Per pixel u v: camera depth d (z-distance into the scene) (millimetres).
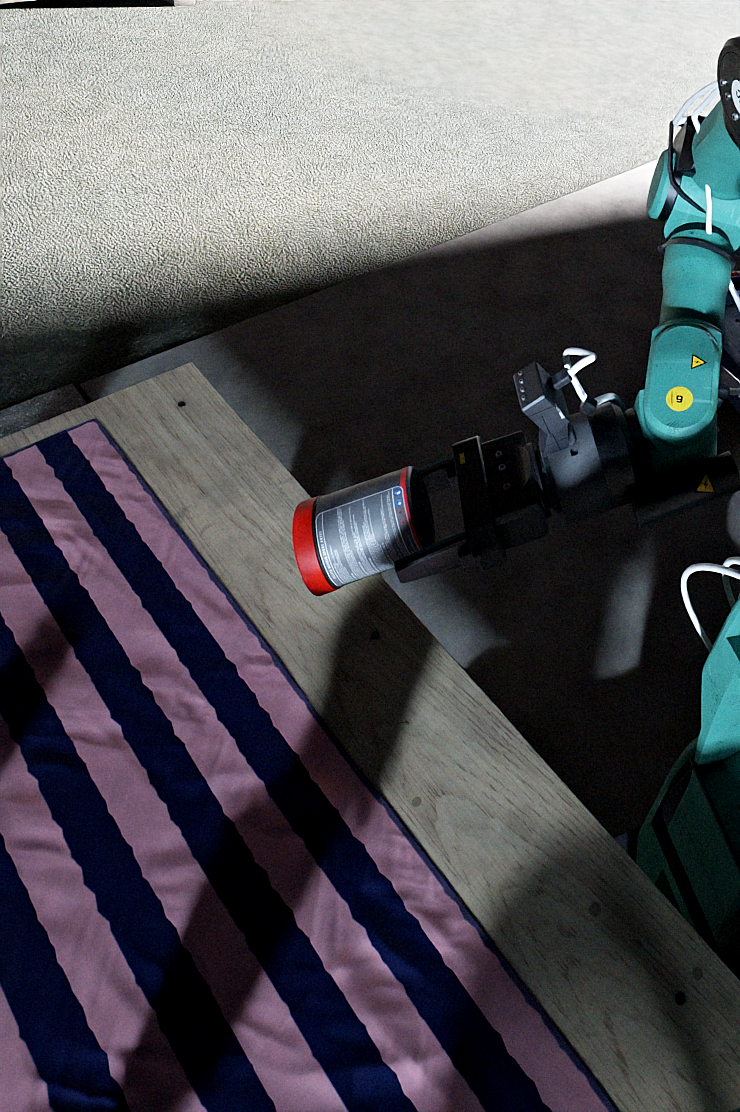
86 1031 578
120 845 666
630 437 787
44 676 756
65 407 1960
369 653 828
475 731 786
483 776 756
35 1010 582
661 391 795
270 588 863
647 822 963
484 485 770
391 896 671
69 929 620
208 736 741
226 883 659
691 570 854
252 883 662
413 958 642
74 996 591
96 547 864
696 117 918
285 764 734
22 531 863
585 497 768
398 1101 578
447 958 646
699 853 862
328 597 867
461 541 741
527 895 689
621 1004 643
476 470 783
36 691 745
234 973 616
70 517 886
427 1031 610
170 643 800
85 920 625
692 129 936
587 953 665
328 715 774
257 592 857
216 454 984
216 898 650
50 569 837
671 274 923
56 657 771
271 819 699
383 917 659
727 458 793
